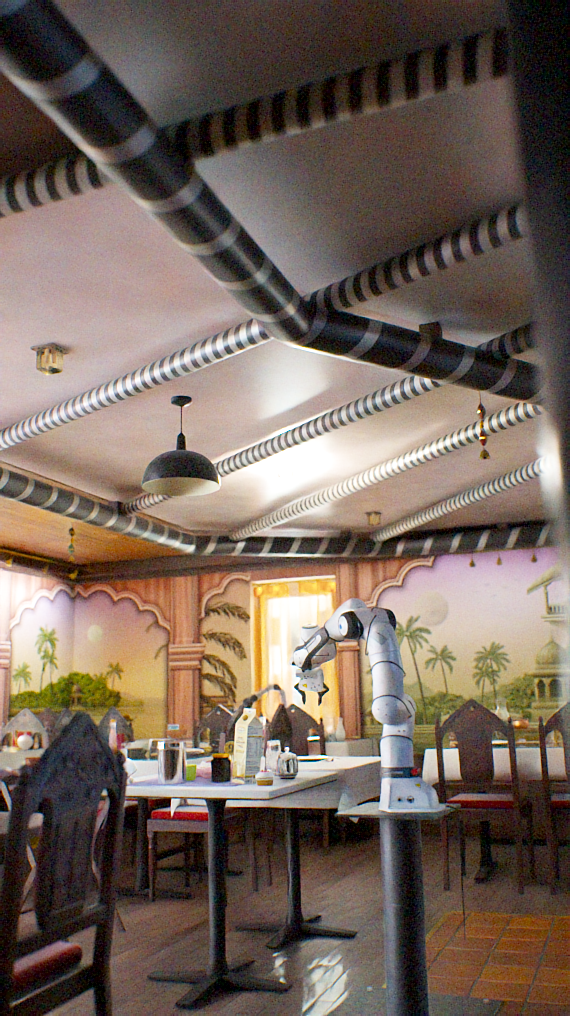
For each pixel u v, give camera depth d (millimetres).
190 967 3505
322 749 6162
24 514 6008
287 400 3864
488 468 5097
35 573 7617
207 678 7650
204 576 7847
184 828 4720
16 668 7385
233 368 3477
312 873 5396
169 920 4287
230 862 5835
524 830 6499
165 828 4755
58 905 1928
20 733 6643
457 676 6896
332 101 1801
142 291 2805
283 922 4042
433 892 4768
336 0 1638
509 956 3536
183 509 5980
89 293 2808
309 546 6751
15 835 1796
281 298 2521
